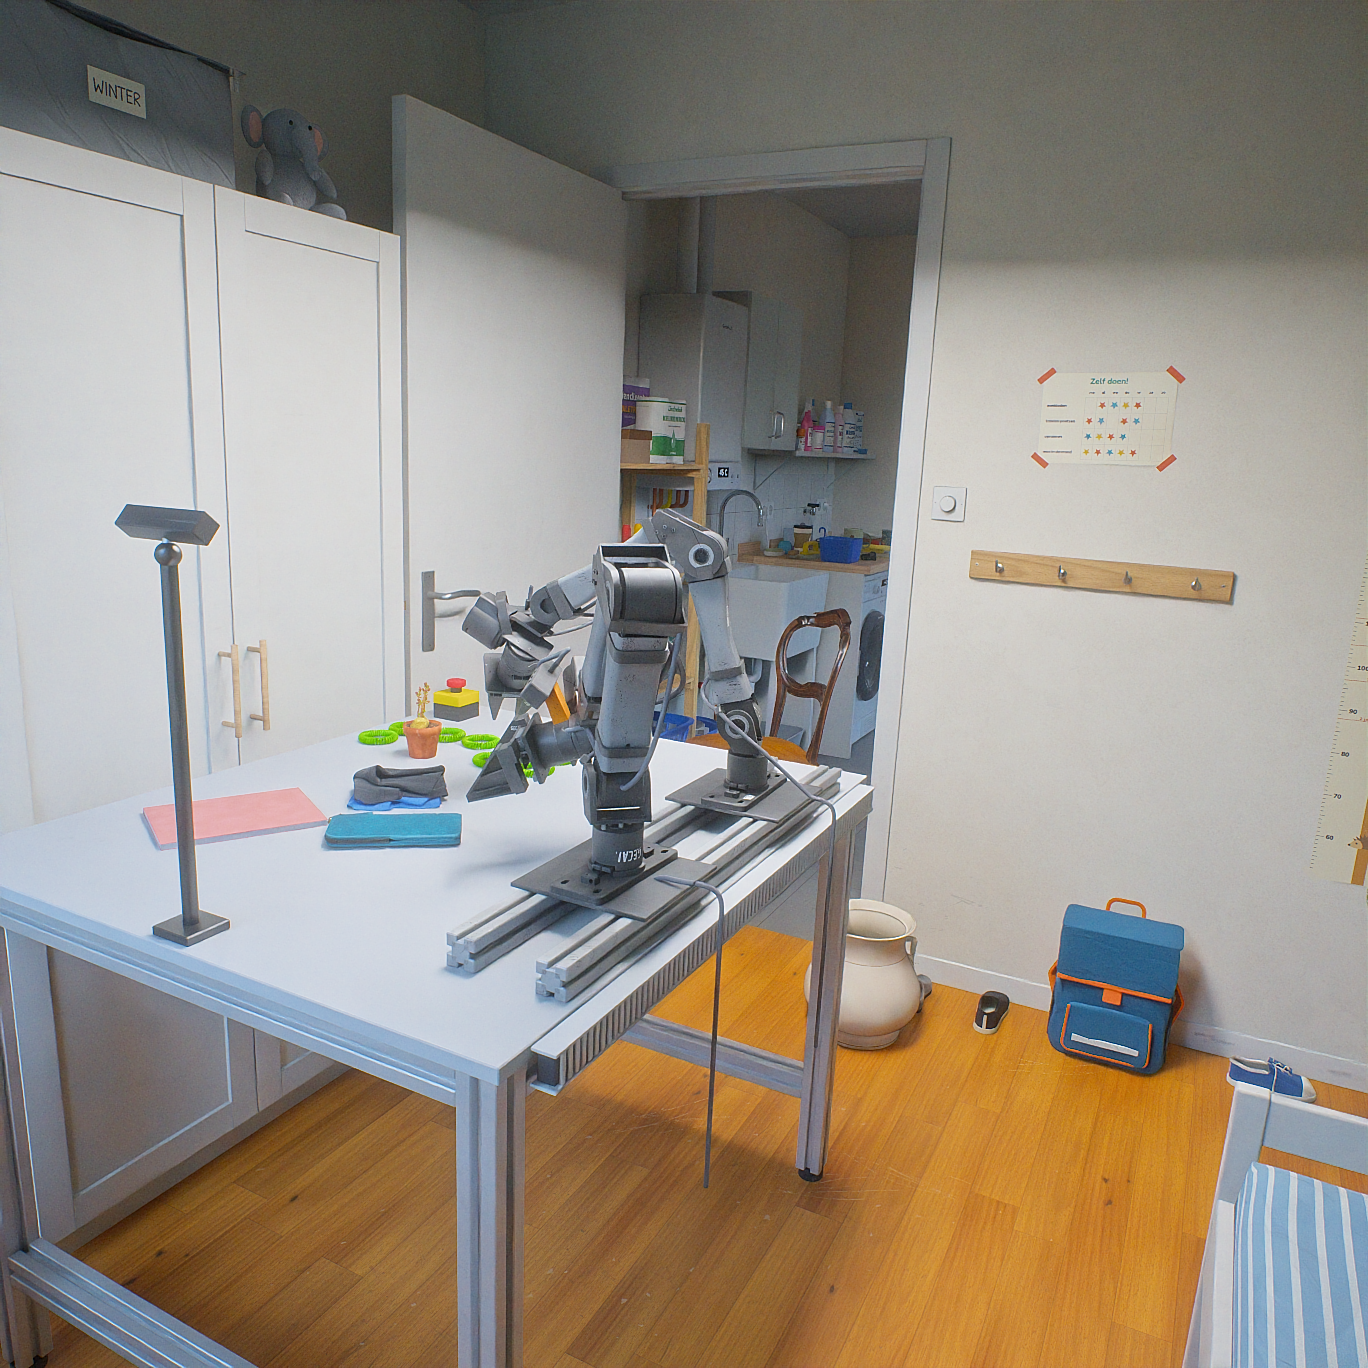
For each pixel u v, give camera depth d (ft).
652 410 12.106
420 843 4.974
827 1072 6.715
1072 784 8.812
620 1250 6.244
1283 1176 4.772
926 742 9.320
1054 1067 8.361
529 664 5.494
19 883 4.389
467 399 8.164
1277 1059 8.416
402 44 9.160
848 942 8.353
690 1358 5.512
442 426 7.954
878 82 8.530
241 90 7.821
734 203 15.154
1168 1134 7.565
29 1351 5.158
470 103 10.025
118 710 5.696
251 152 7.976
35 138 4.866
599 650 4.272
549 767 4.863
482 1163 3.409
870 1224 6.550
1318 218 7.359
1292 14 7.215
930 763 9.336
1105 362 8.141
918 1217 6.629
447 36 9.627
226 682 6.273
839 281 19.266
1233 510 7.922
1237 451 7.842
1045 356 8.328
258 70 7.924
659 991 3.993
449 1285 5.919
